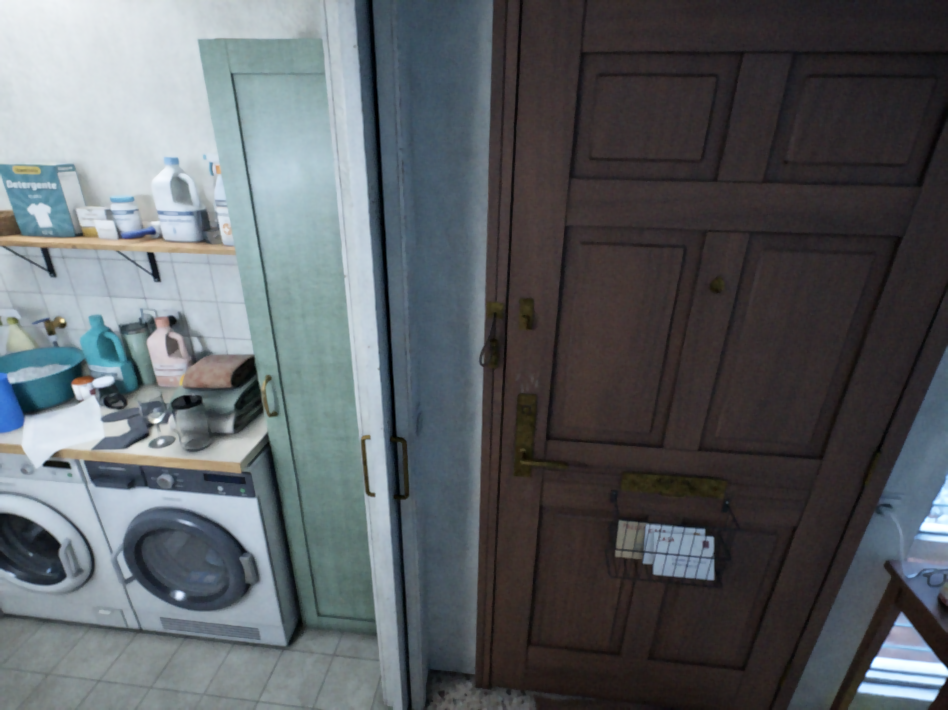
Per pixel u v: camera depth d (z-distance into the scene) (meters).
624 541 1.447
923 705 1.671
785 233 1.090
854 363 1.188
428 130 1.116
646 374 1.253
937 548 1.468
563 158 1.067
